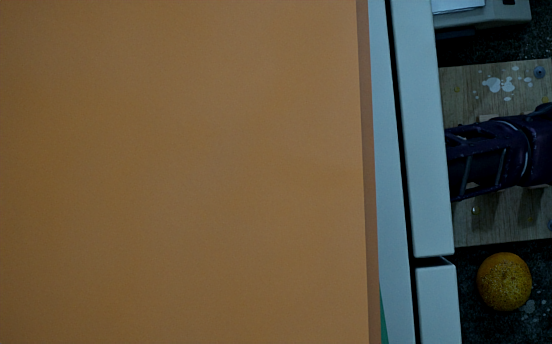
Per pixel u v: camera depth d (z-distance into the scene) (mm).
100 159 360
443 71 1585
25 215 360
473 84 1584
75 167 360
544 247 1601
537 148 1320
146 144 359
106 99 359
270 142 358
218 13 358
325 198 358
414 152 530
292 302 358
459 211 1586
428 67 530
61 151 360
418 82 530
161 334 359
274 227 358
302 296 358
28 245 360
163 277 359
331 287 358
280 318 358
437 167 530
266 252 358
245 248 358
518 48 1600
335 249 358
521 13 1545
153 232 359
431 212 530
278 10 358
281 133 358
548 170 1341
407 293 531
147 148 359
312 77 358
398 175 531
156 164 359
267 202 358
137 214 359
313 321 358
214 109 358
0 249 361
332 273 358
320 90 358
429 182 530
